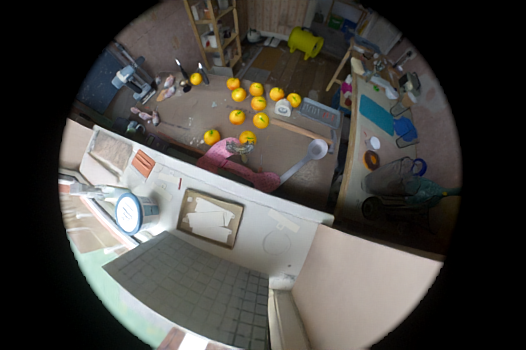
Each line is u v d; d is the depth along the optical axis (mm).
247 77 1567
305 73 1608
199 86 623
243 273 281
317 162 560
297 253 312
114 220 276
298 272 303
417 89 508
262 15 1394
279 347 121
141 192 330
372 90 650
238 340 125
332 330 113
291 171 527
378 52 709
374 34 951
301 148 569
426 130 522
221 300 192
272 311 213
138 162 340
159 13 480
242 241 316
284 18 1368
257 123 533
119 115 679
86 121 341
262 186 531
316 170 554
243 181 492
